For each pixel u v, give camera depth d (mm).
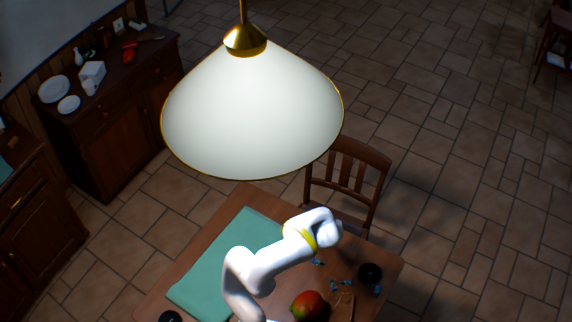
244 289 1398
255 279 1176
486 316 2360
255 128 847
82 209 2798
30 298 2188
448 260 2618
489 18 4514
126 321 2305
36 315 2242
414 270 2575
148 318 1592
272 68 856
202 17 4341
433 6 4594
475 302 2425
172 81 2887
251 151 850
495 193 2952
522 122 3432
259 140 850
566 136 3345
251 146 849
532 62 4016
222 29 4188
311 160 890
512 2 4843
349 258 1796
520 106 3562
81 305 2339
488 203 2897
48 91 2297
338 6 4499
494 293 2457
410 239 2717
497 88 3705
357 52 3962
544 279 2498
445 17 4452
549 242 2679
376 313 1638
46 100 2245
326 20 4309
